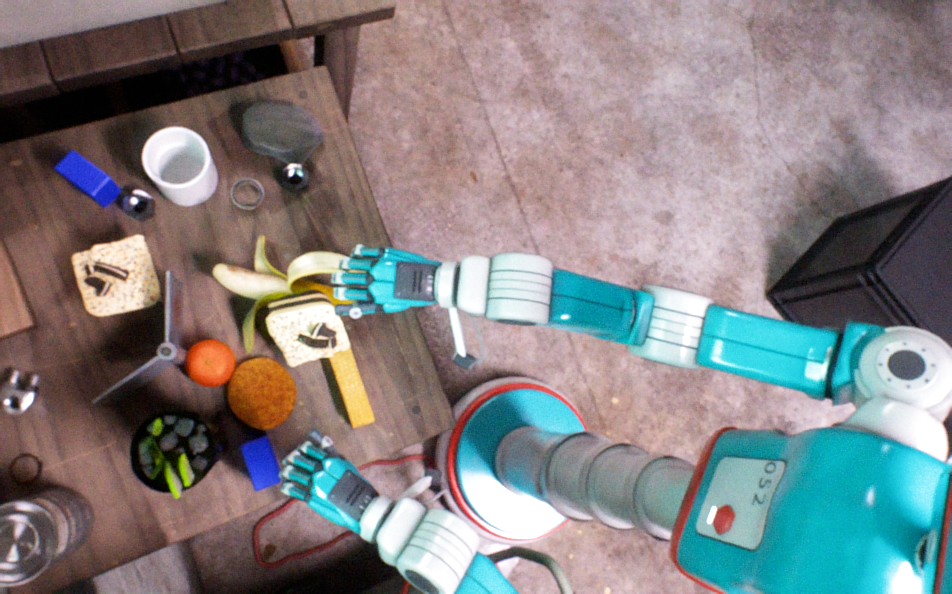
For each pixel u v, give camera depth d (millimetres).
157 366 722
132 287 736
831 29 2240
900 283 1606
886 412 583
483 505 1549
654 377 1870
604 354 1847
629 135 1983
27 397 715
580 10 2017
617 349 1858
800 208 2086
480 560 625
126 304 732
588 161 1936
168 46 912
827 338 639
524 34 1957
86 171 737
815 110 2165
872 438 561
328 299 759
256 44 968
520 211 1859
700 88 2072
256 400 777
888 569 516
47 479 721
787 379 650
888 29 2301
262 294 776
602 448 1102
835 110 2185
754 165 2072
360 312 627
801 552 556
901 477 537
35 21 822
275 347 802
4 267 727
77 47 883
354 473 640
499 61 1923
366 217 855
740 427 1908
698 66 2085
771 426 1932
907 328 618
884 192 2176
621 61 2021
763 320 664
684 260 1956
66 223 769
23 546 618
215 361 749
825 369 633
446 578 581
